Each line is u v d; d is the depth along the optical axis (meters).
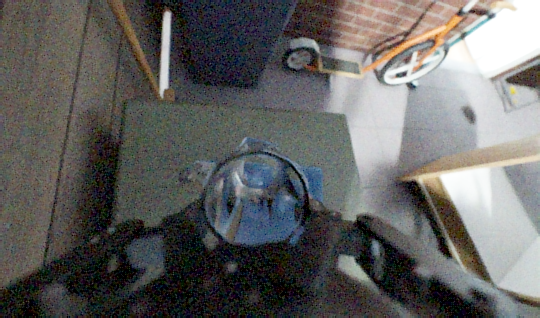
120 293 0.076
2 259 0.200
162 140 0.351
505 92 2.048
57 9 0.280
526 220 1.124
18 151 0.219
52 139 0.267
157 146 0.346
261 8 0.622
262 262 0.064
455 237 1.016
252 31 0.704
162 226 0.087
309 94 1.193
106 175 0.404
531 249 1.047
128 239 0.080
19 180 0.220
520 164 1.769
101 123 0.389
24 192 0.225
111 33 0.436
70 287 0.058
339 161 0.464
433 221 1.241
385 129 1.325
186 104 0.385
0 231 0.199
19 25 0.223
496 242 0.990
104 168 0.396
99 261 0.067
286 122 0.446
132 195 0.316
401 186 1.233
